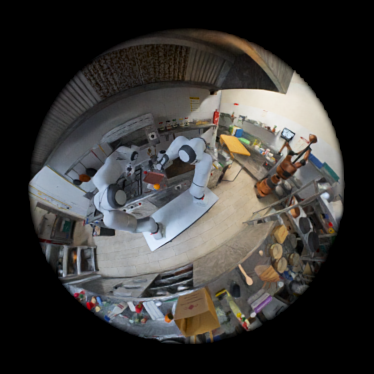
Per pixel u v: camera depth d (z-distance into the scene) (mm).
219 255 772
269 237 467
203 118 1011
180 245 1219
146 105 583
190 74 353
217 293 270
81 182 683
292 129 596
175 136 1124
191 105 776
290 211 411
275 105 631
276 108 660
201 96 688
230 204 1614
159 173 1066
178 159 1269
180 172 1078
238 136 1953
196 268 684
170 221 784
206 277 440
